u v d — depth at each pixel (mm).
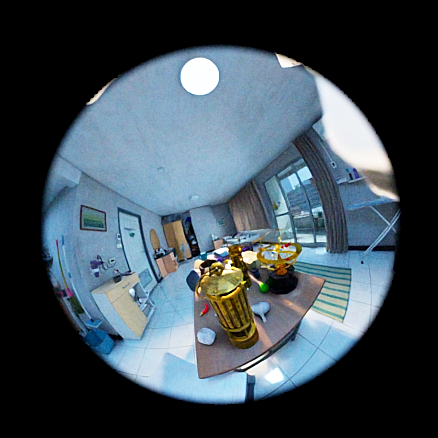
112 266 637
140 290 810
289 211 1758
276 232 2316
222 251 953
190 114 462
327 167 582
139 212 1827
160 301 1037
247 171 2076
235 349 91
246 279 374
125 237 1195
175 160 1092
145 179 1159
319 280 184
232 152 1276
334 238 723
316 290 157
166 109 315
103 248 569
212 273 143
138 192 1373
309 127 513
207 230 4261
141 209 1954
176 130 604
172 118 438
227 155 1337
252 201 2762
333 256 703
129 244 1272
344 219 547
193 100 313
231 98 341
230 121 647
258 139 992
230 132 830
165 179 1447
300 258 1224
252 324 128
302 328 240
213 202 4232
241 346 91
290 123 570
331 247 781
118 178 752
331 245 782
